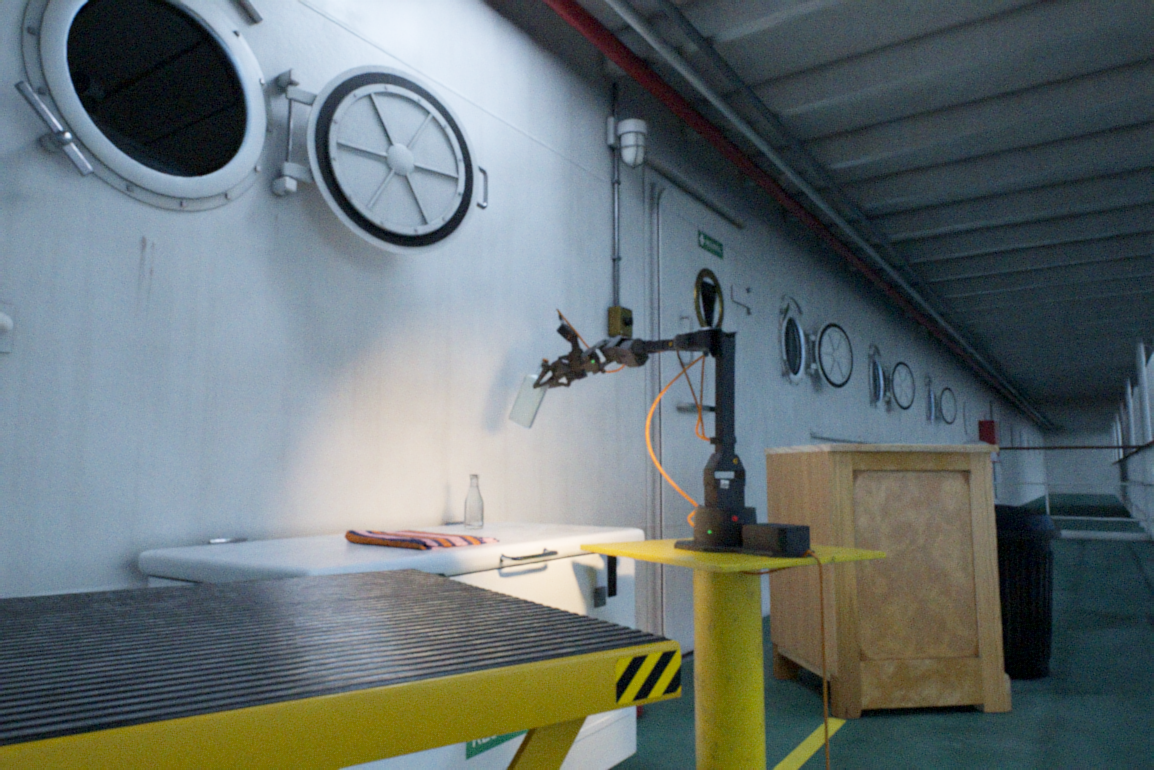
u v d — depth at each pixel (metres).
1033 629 2.803
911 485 2.476
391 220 1.846
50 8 1.345
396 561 1.263
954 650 2.433
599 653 0.487
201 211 1.569
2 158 1.283
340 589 0.735
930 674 2.404
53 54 1.344
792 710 2.431
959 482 2.500
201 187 1.556
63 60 1.357
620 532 1.860
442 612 0.621
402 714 0.411
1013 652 2.801
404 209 1.872
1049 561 2.855
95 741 0.334
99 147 1.398
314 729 0.385
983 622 2.447
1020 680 2.790
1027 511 2.884
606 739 1.759
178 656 0.469
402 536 1.516
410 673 0.431
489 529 1.903
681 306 3.299
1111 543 8.190
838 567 2.402
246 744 0.367
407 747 0.410
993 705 2.421
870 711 2.424
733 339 1.604
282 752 0.376
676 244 3.297
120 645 0.498
